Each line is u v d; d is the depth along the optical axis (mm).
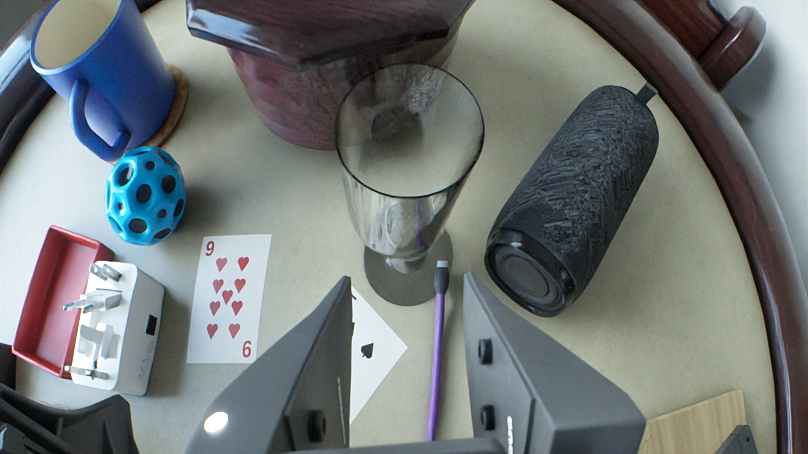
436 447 59
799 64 352
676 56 323
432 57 188
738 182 363
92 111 130
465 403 296
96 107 129
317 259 254
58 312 170
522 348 85
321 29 125
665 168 356
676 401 362
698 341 370
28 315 151
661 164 354
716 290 380
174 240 210
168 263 210
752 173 359
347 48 135
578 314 325
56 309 169
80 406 186
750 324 400
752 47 310
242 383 64
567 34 315
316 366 77
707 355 375
